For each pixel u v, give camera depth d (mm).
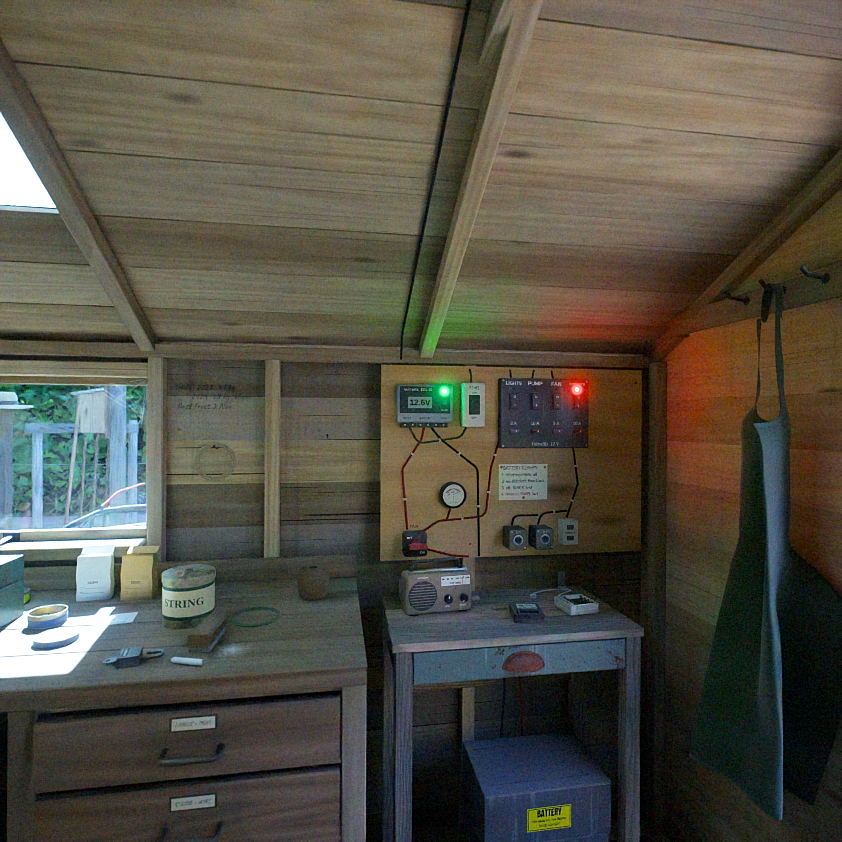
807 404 1125
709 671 1193
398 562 1543
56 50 771
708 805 1415
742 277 1285
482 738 1585
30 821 872
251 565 1423
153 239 1105
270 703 922
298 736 927
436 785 1562
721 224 1176
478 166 950
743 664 1148
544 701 1618
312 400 1501
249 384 1473
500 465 1540
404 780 1178
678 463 1548
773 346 1214
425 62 821
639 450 1613
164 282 1224
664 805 1602
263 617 1167
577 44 812
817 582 1069
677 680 1547
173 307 1306
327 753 936
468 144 954
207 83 827
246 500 1473
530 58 826
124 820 881
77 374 1366
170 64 798
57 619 1113
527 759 1363
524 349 1589
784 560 1092
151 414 1396
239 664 944
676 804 1547
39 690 856
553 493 1568
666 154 1001
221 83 829
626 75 860
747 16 792
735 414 1327
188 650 991
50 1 716
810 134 983
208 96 845
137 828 885
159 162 945
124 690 877
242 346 1434
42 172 902
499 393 1524
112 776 878
